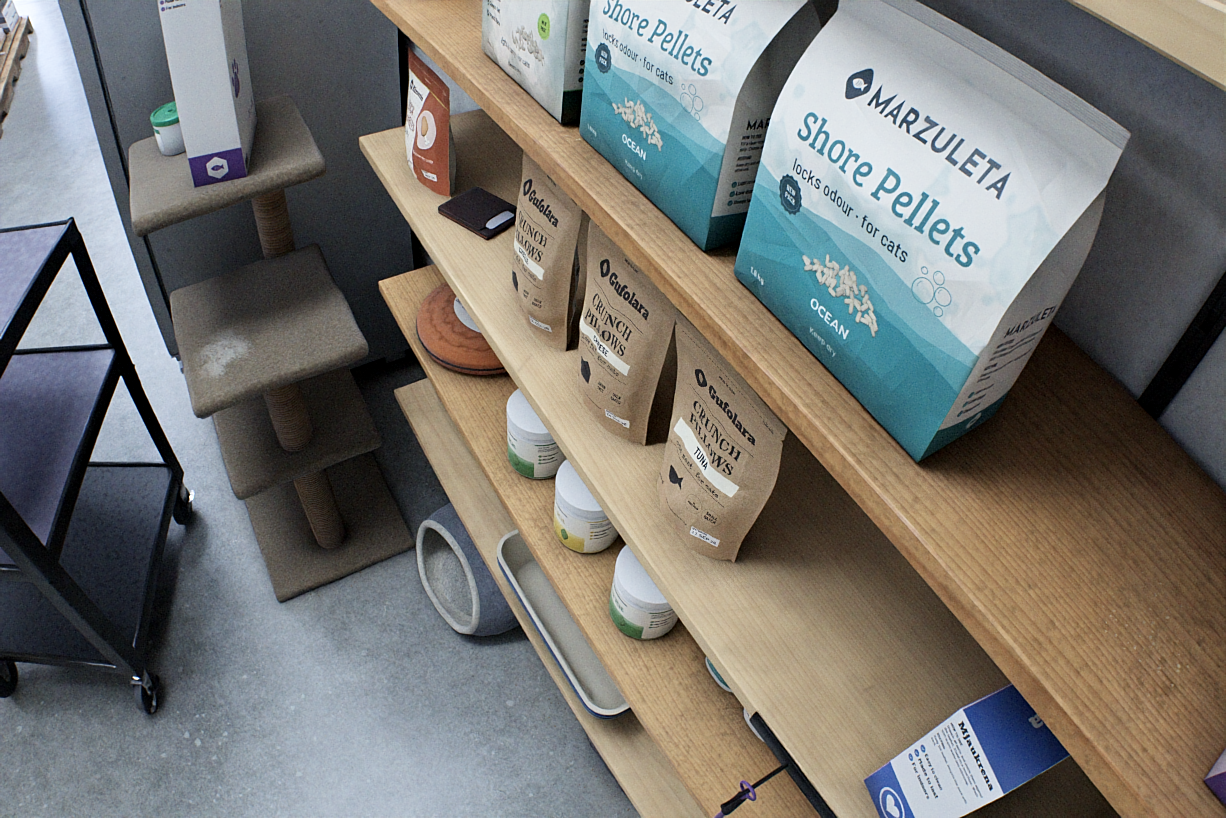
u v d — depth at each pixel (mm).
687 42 502
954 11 561
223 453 1696
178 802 1478
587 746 1762
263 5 1424
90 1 1169
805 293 487
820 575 790
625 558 1030
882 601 773
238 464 1676
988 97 361
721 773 951
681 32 505
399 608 1960
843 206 430
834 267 458
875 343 445
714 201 543
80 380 1507
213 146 1168
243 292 1572
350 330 1521
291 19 1490
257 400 1815
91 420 1429
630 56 556
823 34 434
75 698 1589
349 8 1555
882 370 447
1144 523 440
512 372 962
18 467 1316
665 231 597
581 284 1076
